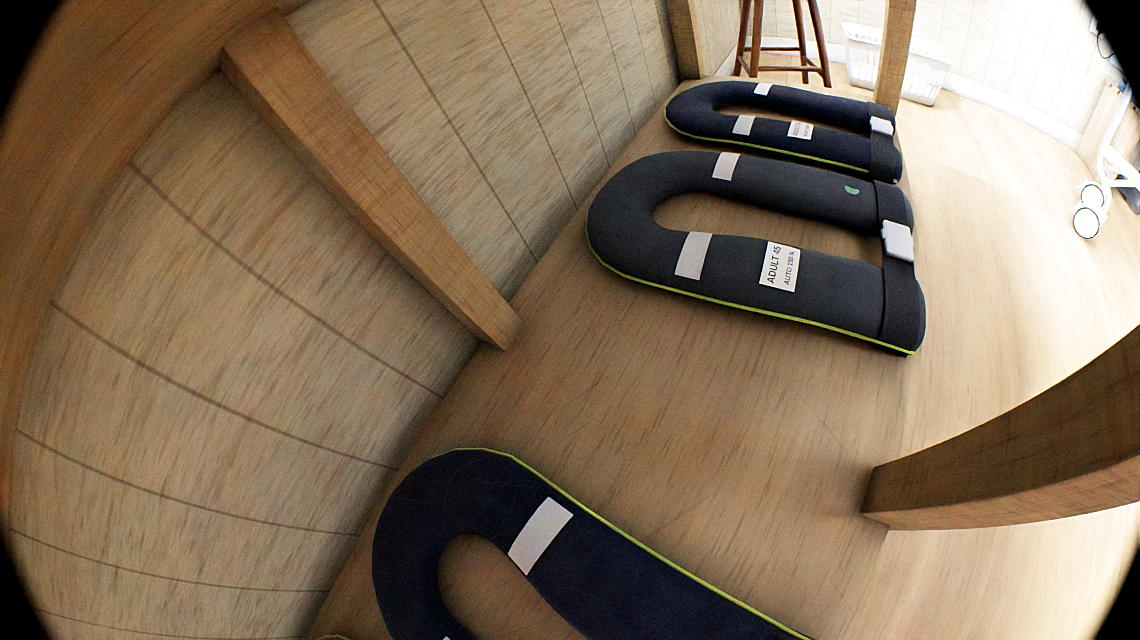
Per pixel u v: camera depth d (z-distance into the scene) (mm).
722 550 249
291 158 217
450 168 365
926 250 488
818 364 301
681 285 377
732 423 308
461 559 320
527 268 542
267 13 108
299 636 306
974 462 96
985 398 313
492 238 460
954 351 380
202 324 189
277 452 276
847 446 250
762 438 289
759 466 277
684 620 198
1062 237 277
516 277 528
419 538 307
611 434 346
